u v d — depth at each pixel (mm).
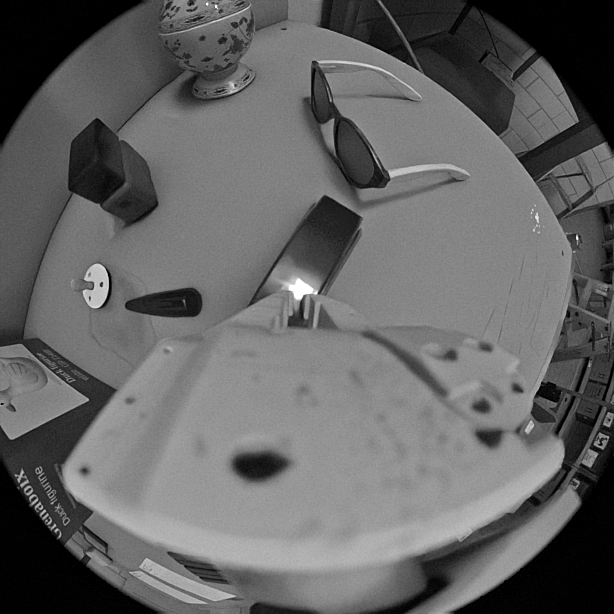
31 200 95
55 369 124
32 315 147
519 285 178
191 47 81
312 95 151
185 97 156
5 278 93
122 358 157
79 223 152
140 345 159
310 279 119
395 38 409
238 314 66
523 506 945
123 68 87
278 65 161
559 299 185
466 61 262
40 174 89
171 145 157
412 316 170
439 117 171
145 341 159
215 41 84
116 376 157
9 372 69
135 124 153
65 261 151
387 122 168
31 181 82
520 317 179
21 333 139
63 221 149
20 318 133
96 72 65
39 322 148
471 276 173
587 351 575
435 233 171
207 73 125
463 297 173
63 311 152
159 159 157
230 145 160
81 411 102
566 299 186
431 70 272
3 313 99
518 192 178
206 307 162
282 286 117
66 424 81
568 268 187
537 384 183
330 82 164
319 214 127
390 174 120
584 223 1256
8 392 54
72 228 151
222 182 161
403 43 201
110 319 156
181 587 158
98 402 125
